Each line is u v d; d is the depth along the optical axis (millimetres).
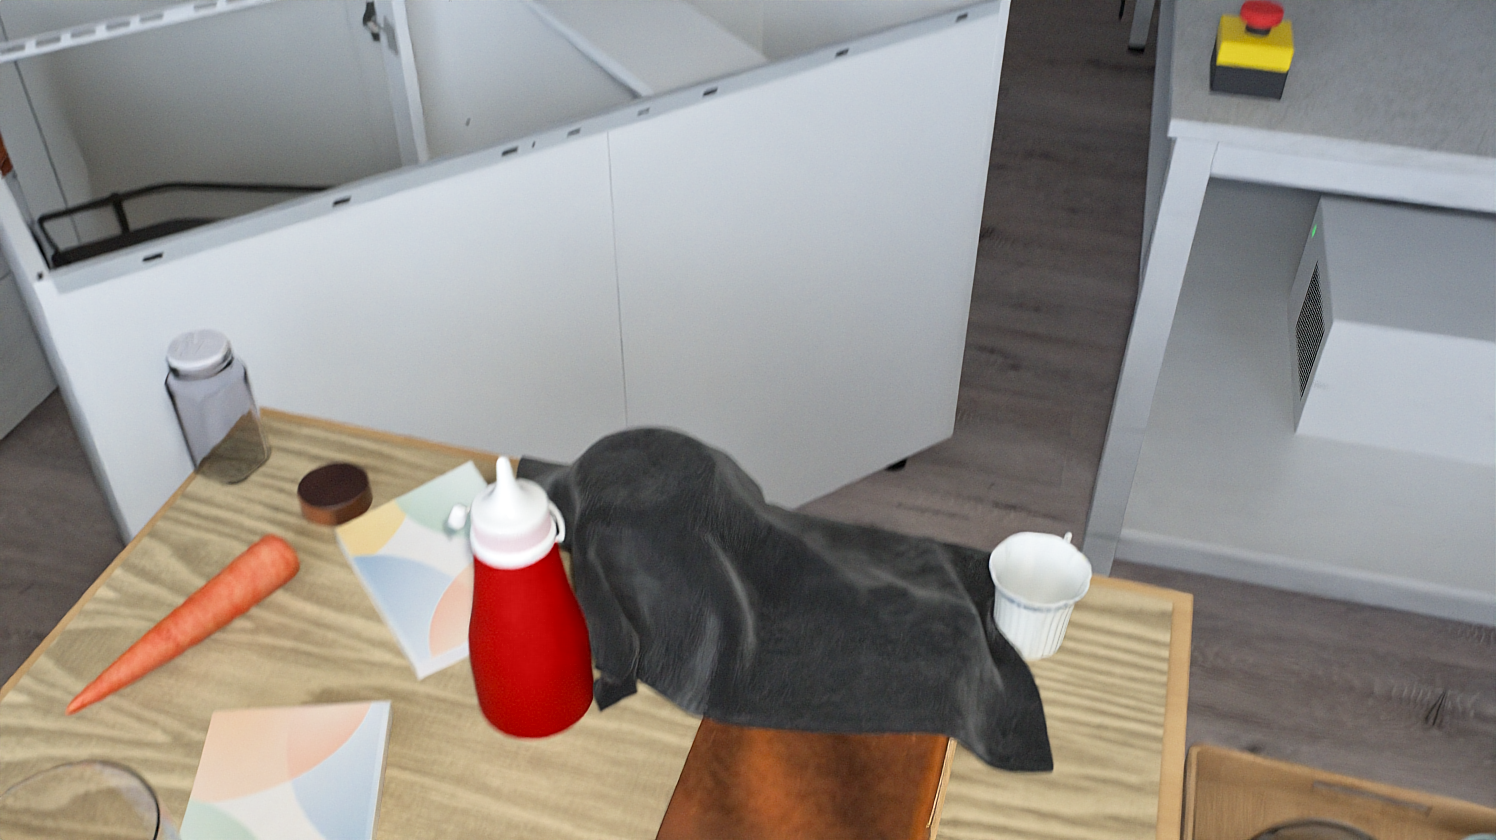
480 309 1451
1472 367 1712
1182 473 1777
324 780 784
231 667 862
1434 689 1809
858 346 1836
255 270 1280
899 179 1702
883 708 792
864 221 1708
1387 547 1680
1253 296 2077
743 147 1532
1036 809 790
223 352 934
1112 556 1729
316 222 1288
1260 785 1141
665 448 853
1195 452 1808
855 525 959
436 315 1423
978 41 1647
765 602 846
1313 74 1419
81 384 1246
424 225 1356
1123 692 854
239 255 1263
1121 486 1656
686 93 1447
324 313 1347
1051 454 2152
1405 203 2283
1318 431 1827
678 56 1547
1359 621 1897
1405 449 1811
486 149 1348
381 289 1369
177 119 1819
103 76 1768
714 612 811
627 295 1556
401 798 791
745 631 812
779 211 1617
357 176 1908
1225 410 1874
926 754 771
